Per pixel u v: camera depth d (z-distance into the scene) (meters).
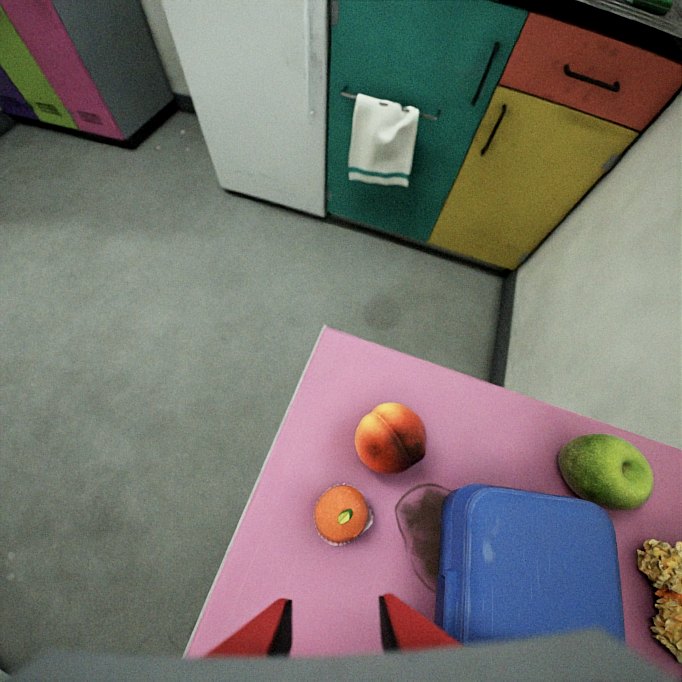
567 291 0.850
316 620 0.250
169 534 0.869
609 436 0.280
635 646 0.252
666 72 0.591
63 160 1.499
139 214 1.370
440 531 0.285
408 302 1.270
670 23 0.578
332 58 0.805
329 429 0.319
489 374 1.160
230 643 0.075
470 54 0.700
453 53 0.710
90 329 1.118
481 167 0.938
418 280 1.321
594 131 0.745
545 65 0.667
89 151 1.537
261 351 1.133
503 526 0.225
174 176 1.489
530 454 0.322
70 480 0.904
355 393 0.337
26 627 0.736
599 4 0.538
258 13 0.763
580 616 0.202
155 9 1.279
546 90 0.709
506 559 0.216
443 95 0.799
